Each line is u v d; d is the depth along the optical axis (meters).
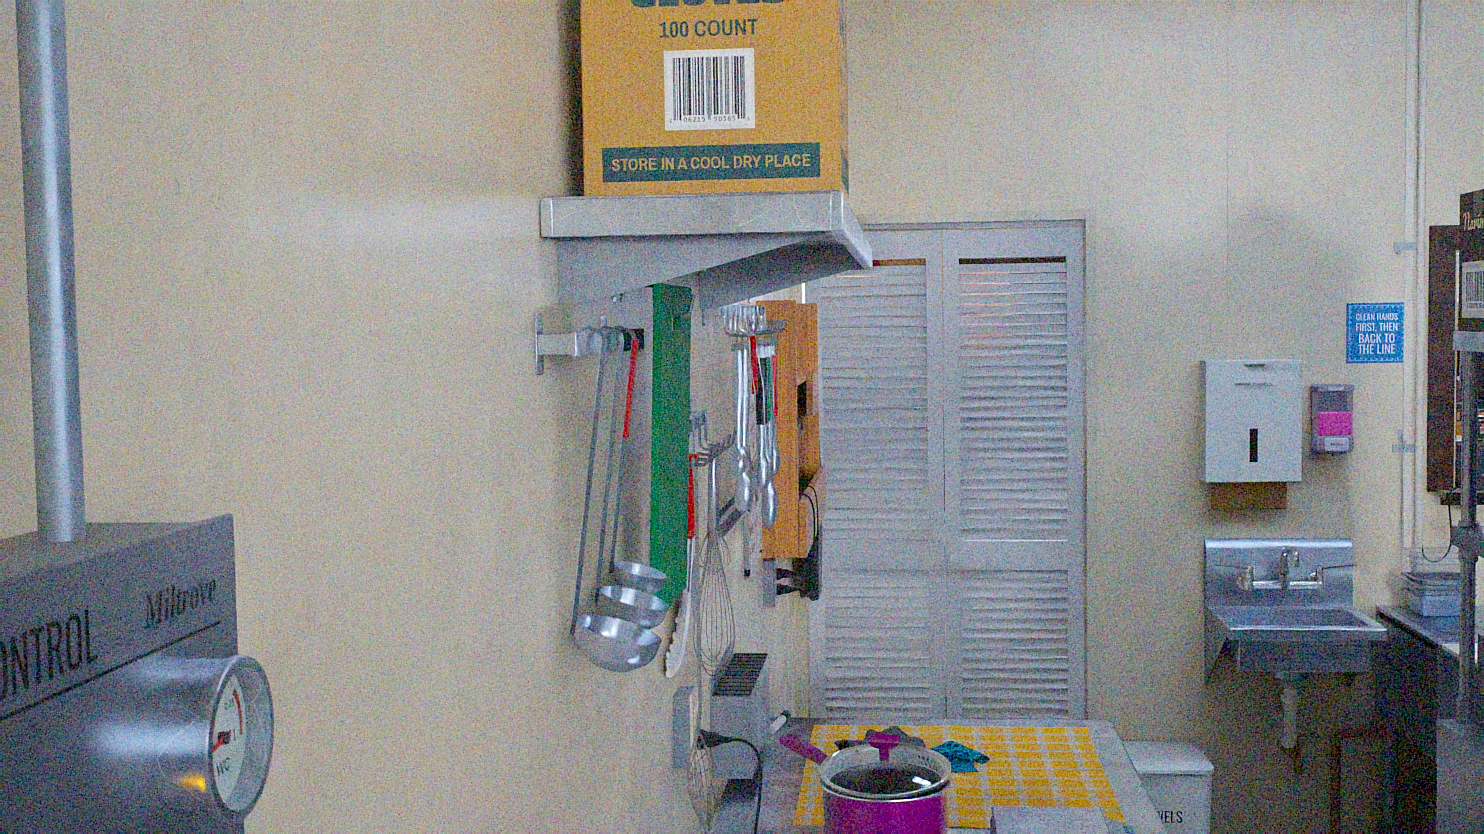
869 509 4.997
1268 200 4.804
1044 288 4.911
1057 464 4.936
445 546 1.254
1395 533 4.826
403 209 1.158
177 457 0.796
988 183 4.883
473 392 1.340
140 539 0.602
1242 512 4.867
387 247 1.121
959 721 3.360
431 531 1.218
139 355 0.757
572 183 1.746
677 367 2.012
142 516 0.759
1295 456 4.739
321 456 0.991
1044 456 4.933
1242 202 4.812
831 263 2.772
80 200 0.705
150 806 0.605
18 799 0.515
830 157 1.645
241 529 0.871
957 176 4.891
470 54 1.341
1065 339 4.915
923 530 5.005
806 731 3.298
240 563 0.869
